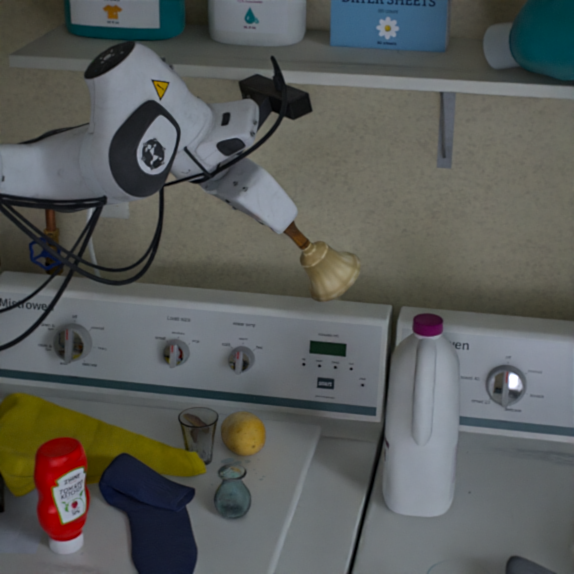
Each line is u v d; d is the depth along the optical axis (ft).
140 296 6.715
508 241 6.863
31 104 7.095
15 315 6.844
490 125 6.621
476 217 6.844
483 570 5.397
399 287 7.104
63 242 7.415
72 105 7.048
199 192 7.110
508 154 6.666
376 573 5.372
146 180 4.454
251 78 5.102
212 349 6.662
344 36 6.223
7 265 7.555
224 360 6.660
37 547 5.408
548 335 6.324
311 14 6.570
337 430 6.480
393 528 5.679
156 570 5.229
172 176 7.103
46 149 4.617
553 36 5.247
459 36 6.464
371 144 6.794
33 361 6.871
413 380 5.627
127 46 4.523
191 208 7.160
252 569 5.280
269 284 7.258
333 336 6.524
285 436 6.288
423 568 5.407
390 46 6.195
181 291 6.778
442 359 5.618
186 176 4.808
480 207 6.816
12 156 4.486
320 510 5.807
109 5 6.267
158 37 6.316
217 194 5.144
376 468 6.376
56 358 6.842
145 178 4.447
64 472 5.185
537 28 5.312
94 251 7.398
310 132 6.834
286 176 6.966
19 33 6.936
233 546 5.430
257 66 5.865
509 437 6.427
